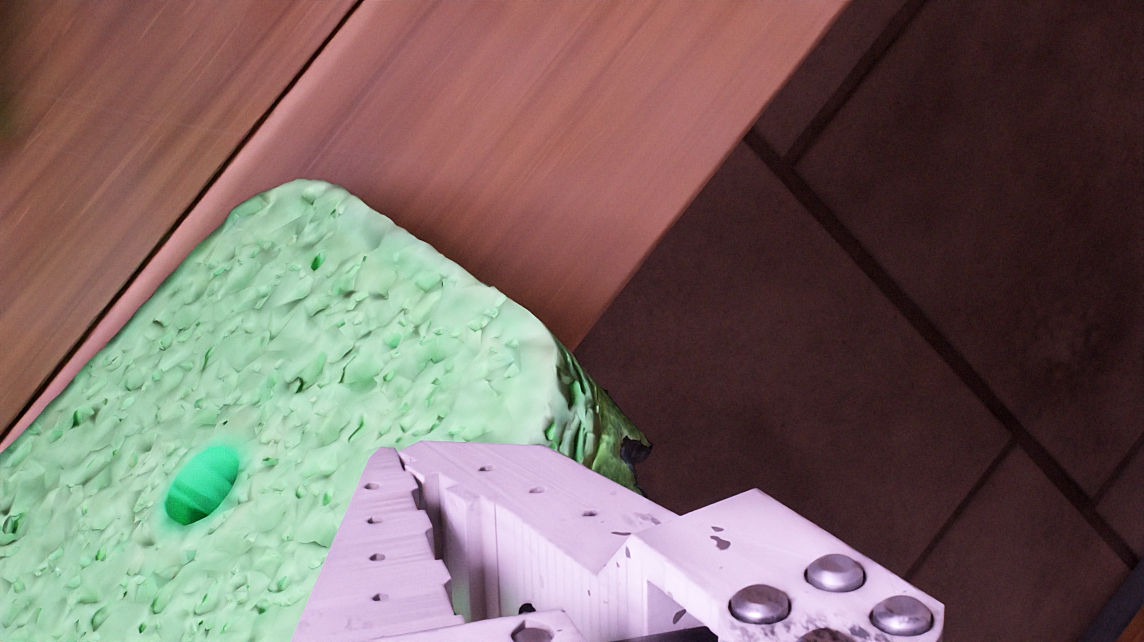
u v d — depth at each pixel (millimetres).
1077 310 1878
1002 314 1826
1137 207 1873
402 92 373
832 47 1614
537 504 247
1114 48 1785
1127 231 1878
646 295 1601
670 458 1674
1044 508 1952
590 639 233
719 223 1615
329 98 365
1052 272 1842
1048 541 1973
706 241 1614
